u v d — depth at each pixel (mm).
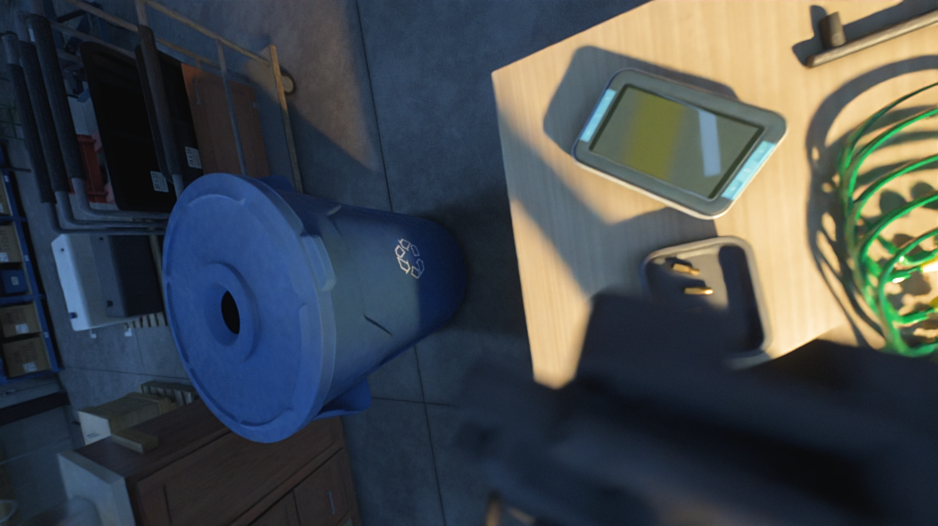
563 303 347
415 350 1567
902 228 229
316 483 1472
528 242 356
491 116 1231
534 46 1126
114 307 2374
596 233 323
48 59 983
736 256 266
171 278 822
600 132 281
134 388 3422
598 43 299
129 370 3417
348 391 847
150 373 3159
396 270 869
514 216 359
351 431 1869
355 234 786
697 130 250
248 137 1517
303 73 1655
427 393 1565
